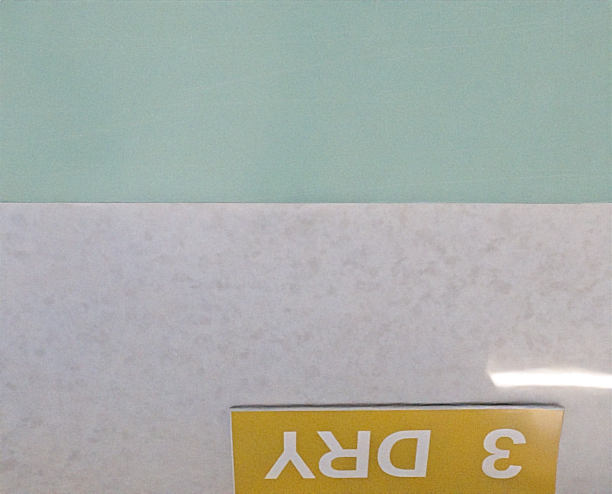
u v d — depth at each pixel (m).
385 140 0.160
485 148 0.161
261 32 0.149
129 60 0.150
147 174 0.162
